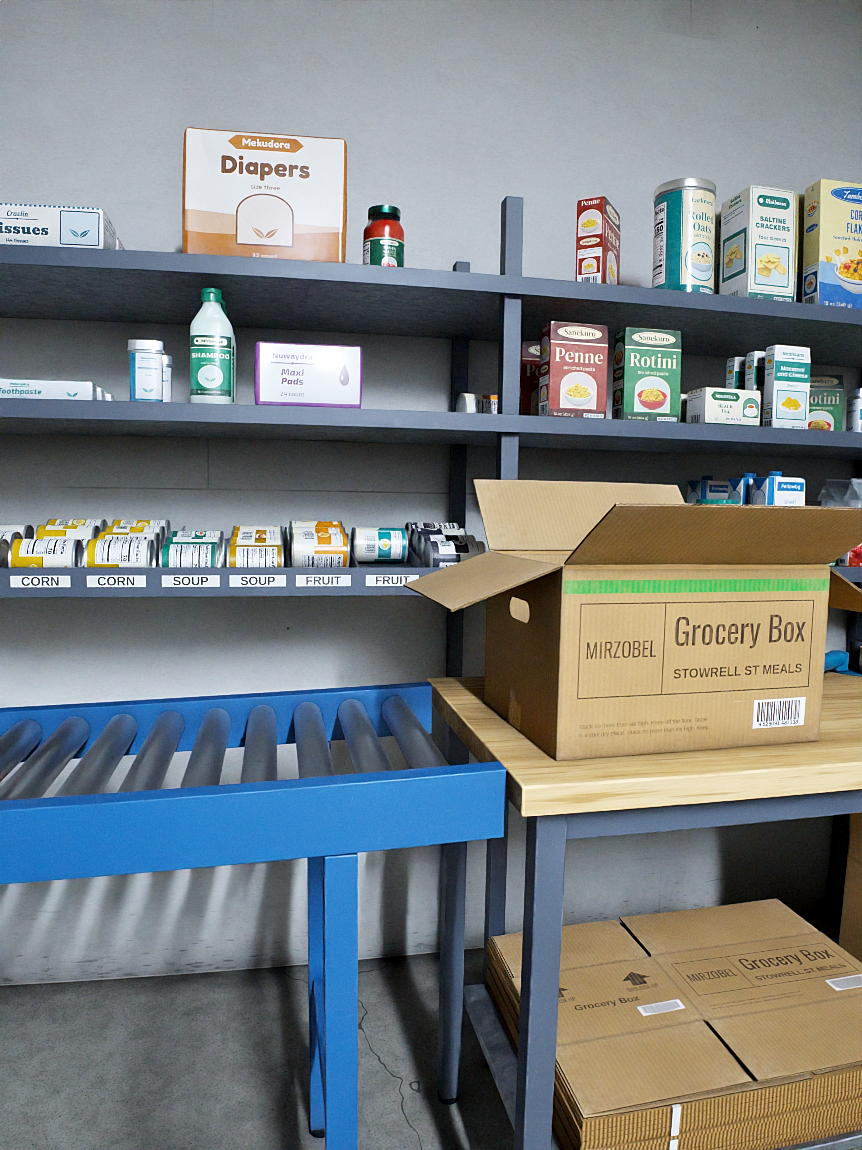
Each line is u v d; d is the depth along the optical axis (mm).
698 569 1004
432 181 1831
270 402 1371
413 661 1925
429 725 1357
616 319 1640
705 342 1840
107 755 1056
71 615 1759
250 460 1807
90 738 1248
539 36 1849
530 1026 955
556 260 1907
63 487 1732
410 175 1820
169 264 1303
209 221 1334
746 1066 1091
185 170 1320
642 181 1932
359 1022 1717
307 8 1740
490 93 1839
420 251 1841
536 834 934
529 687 1071
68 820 829
